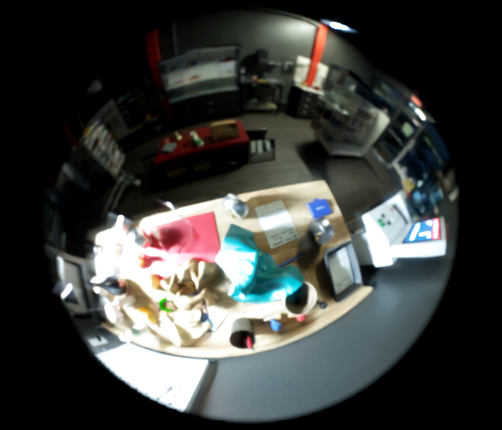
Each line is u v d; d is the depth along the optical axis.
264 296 0.333
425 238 0.141
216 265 0.400
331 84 1.598
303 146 2.039
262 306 0.369
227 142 1.339
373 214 0.460
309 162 1.871
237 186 1.612
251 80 1.603
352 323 0.223
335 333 0.224
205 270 0.360
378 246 0.401
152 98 1.405
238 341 0.268
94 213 1.330
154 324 0.291
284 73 1.616
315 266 0.428
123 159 1.715
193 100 1.692
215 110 2.079
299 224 0.492
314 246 0.459
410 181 0.832
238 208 0.407
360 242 0.561
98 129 0.689
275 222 0.490
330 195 0.557
